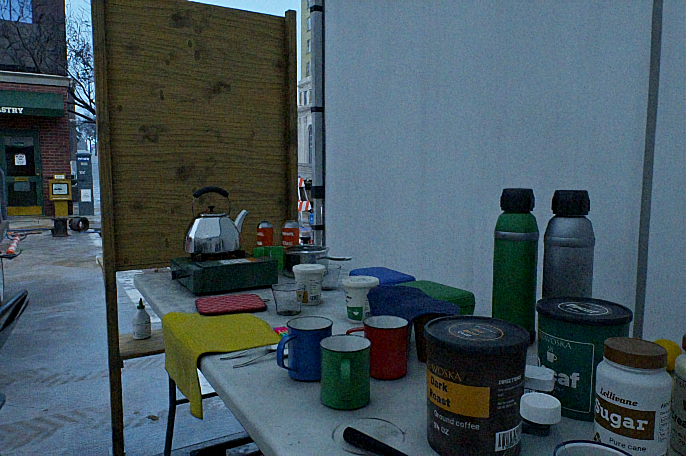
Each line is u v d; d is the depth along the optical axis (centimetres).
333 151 229.1
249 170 218.6
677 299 105.6
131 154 194.2
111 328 191.8
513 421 66.5
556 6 126.7
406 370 95.9
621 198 114.9
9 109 1150.5
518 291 110.7
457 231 161.7
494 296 114.7
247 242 221.0
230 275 159.8
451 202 163.2
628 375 60.1
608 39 115.6
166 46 197.1
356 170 213.2
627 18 111.5
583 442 57.6
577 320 76.8
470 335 69.0
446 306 101.7
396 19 183.8
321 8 229.4
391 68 188.1
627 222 114.0
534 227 110.4
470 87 153.3
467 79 154.2
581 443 57.6
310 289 144.7
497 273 113.4
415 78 175.6
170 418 180.4
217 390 95.3
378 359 93.2
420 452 69.7
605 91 117.2
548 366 81.4
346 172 220.4
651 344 63.2
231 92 211.7
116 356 193.6
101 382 270.7
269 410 81.9
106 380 273.3
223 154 212.2
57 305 426.1
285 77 223.0
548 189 131.7
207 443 210.1
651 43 107.6
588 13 119.5
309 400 85.5
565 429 75.9
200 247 168.3
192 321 129.0
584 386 77.7
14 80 1228.1
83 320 383.3
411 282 142.5
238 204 217.4
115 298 191.6
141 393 257.4
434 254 171.9
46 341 335.9
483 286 153.1
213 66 207.0
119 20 188.0
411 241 182.3
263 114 219.6
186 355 111.9
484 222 151.5
